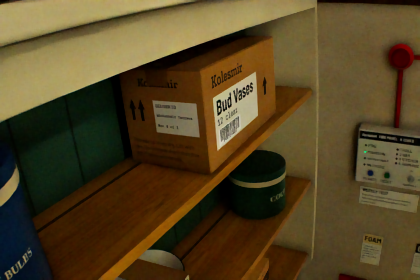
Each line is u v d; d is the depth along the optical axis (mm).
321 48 1744
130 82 751
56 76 389
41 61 370
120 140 829
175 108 721
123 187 731
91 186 744
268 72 946
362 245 2015
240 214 1165
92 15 374
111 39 449
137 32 485
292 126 1292
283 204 1174
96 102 755
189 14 576
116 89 798
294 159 1335
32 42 357
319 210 2081
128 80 752
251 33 1239
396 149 1654
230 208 1217
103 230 606
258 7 774
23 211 427
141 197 692
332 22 1670
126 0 412
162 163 793
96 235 594
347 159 1886
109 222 626
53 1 332
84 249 562
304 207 1388
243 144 863
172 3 484
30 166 638
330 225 2079
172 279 741
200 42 612
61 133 690
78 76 415
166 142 764
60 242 581
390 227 1893
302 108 1249
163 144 770
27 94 361
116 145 820
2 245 381
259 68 893
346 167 1904
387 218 1884
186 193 692
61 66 393
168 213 638
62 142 694
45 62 374
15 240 400
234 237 1080
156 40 520
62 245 574
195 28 594
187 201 669
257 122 919
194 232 1119
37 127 642
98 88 754
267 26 1201
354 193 1933
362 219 1963
